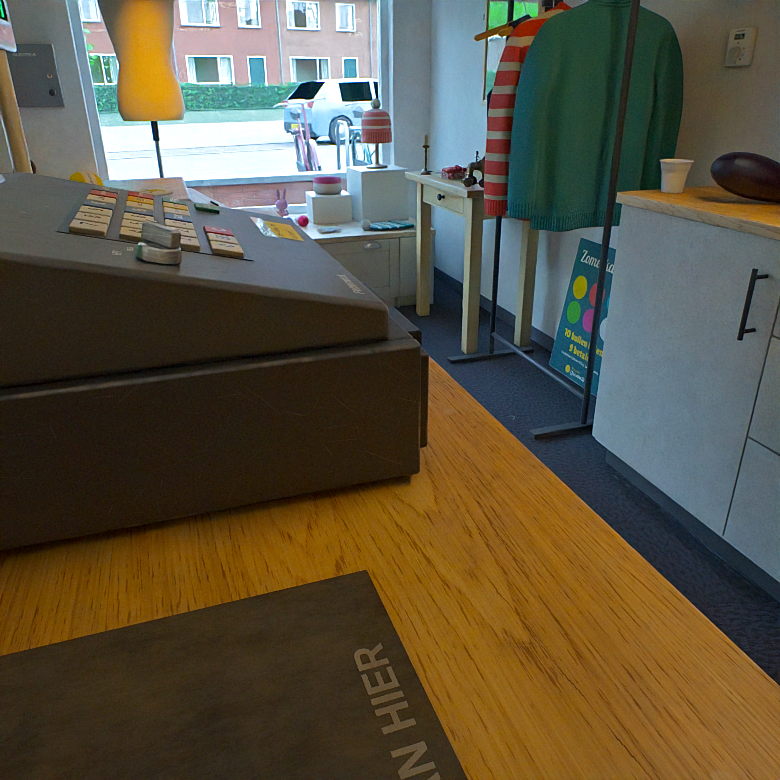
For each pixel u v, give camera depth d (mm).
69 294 362
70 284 360
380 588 372
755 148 1971
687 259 1712
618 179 2229
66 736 285
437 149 4225
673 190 1873
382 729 286
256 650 328
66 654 327
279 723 290
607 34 2024
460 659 325
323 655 324
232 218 626
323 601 359
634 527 1935
